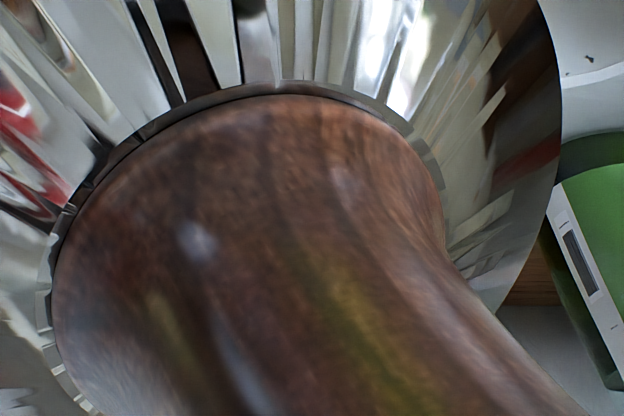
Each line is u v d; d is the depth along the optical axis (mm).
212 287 114
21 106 122
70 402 133
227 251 116
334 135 124
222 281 114
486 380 102
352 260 113
